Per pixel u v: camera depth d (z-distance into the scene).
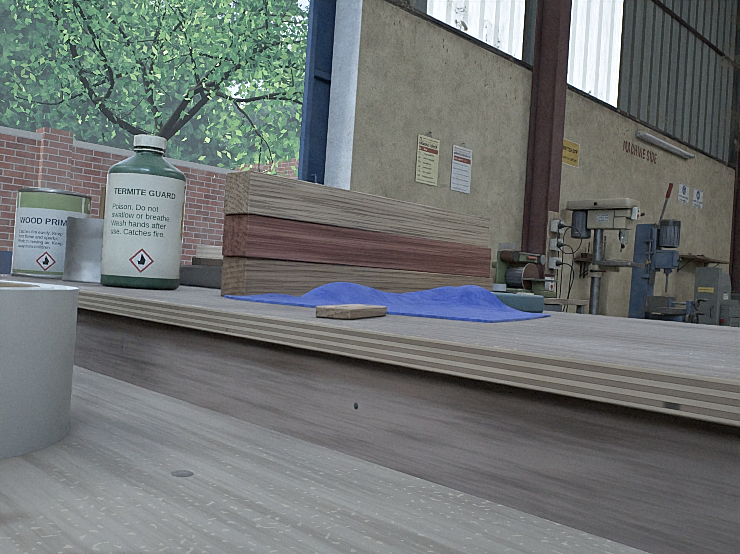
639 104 6.762
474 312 0.724
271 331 0.461
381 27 4.073
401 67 4.207
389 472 0.210
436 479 0.372
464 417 0.361
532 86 5.208
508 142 5.032
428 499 0.186
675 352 0.374
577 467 0.315
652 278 5.913
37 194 1.028
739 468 0.267
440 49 4.456
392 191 4.196
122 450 0.214
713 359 0.343
